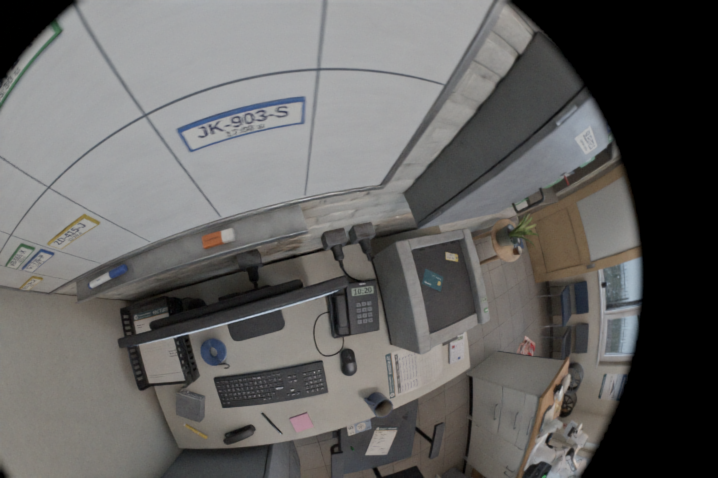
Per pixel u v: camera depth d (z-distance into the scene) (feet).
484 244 5.329
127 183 0.621
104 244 0.946
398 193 1.559
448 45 0.246
